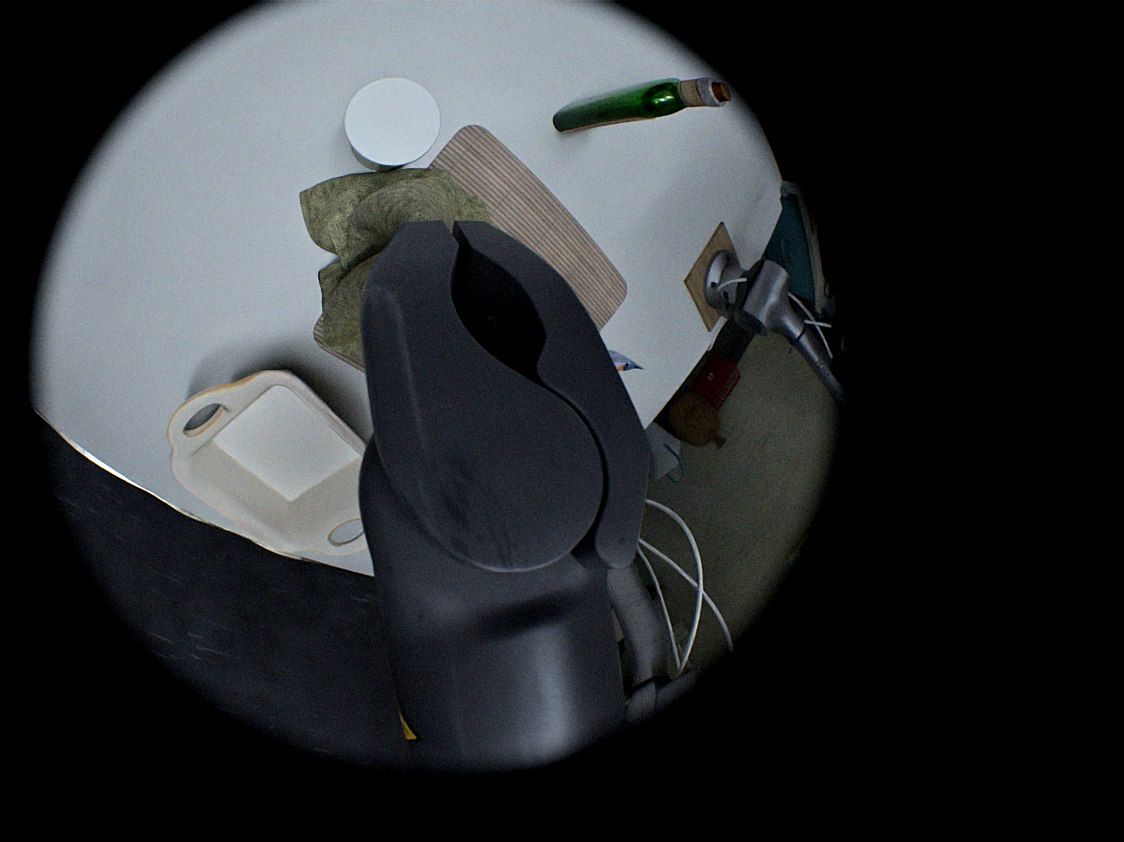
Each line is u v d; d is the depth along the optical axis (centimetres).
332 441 42.8
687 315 49.3
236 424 38.6
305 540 41.6
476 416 7.3
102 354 30.7
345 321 32.7
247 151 27.0
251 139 26.5
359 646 44.9
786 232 60.5
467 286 12.5
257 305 34.3
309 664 37.0
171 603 30.5
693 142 35.4
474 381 7.7
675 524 178.1
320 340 37.4
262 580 45.1
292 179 29.6
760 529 126.5
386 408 7.2
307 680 34.3
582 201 37.1
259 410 38.6
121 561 28.5
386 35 24.2
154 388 34.8
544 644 5.5
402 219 17.4
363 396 42.2
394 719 34.8
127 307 29.7
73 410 31.8
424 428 7.0
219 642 30.5
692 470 186.3
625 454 7.1
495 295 11.2
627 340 48.2
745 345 184.0
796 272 68.0
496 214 35.5
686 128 34.2
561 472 6.8
